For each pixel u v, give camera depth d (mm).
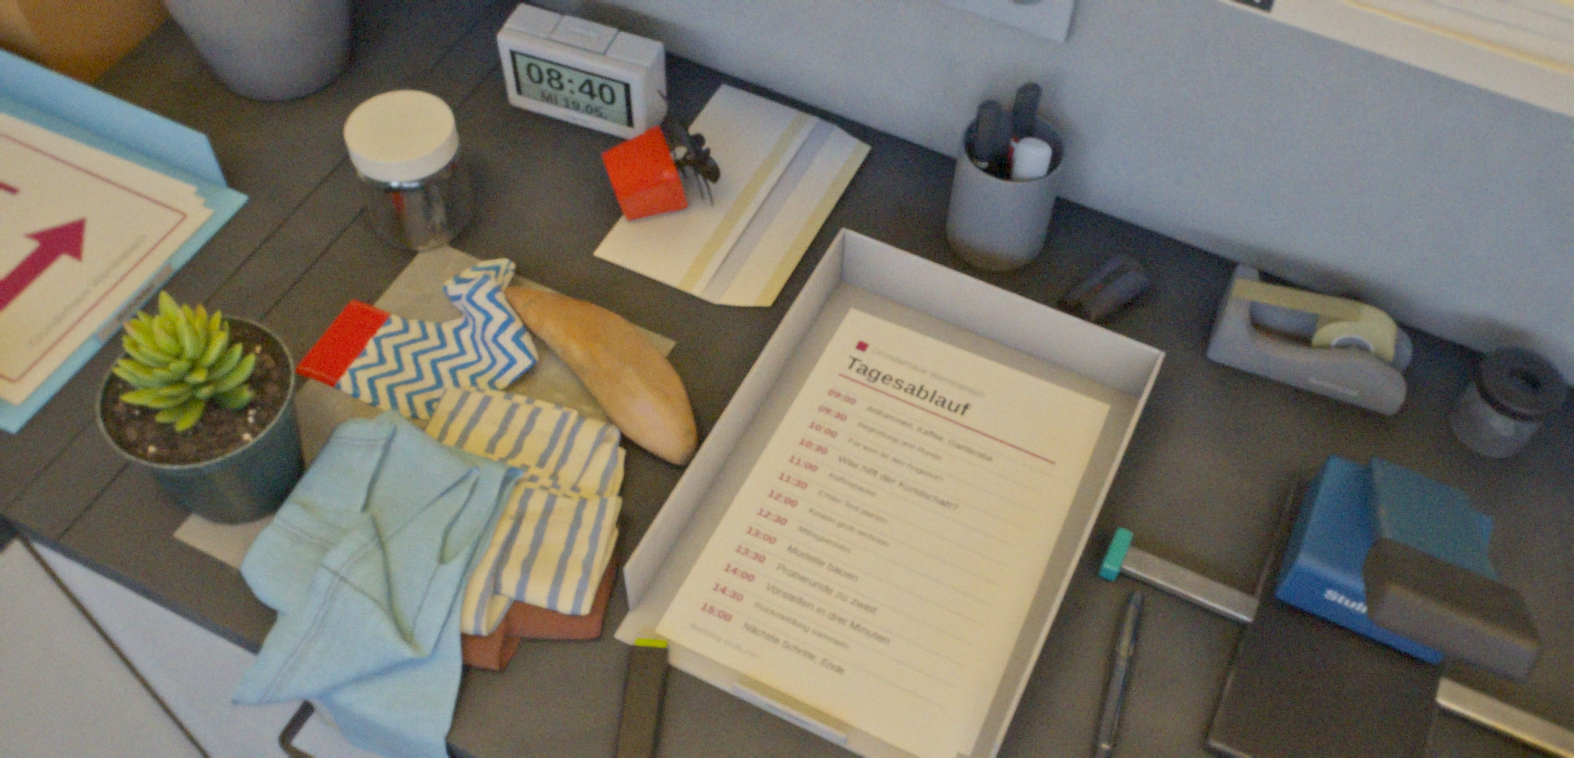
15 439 995
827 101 1218
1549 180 963
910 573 958
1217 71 1018
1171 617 953
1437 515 846
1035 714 908
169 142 1118
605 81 1139
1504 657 676
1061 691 918
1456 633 681
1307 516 931
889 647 925
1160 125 1077
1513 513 1013
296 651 892
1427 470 1031
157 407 861
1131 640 928
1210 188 1101
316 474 962
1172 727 907
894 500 991
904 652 924
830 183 1168
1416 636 688
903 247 1135
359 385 1028
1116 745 898
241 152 1165
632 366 986
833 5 1134
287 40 1137
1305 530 913
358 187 1148
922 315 1090
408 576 905
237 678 1015
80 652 1096
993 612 944
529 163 1172
